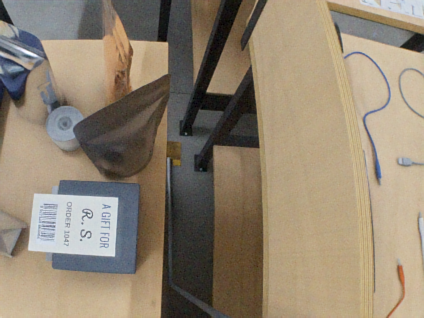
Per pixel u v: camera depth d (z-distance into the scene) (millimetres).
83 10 1591
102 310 440
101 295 445
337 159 292
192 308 1251
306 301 333
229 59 1185
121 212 398
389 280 453
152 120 384
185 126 1366
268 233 471
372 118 524
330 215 302
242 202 1052
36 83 394
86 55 537
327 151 312
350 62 553
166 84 328
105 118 317
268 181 482
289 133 409
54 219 393
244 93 744
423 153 511
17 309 436
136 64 534
